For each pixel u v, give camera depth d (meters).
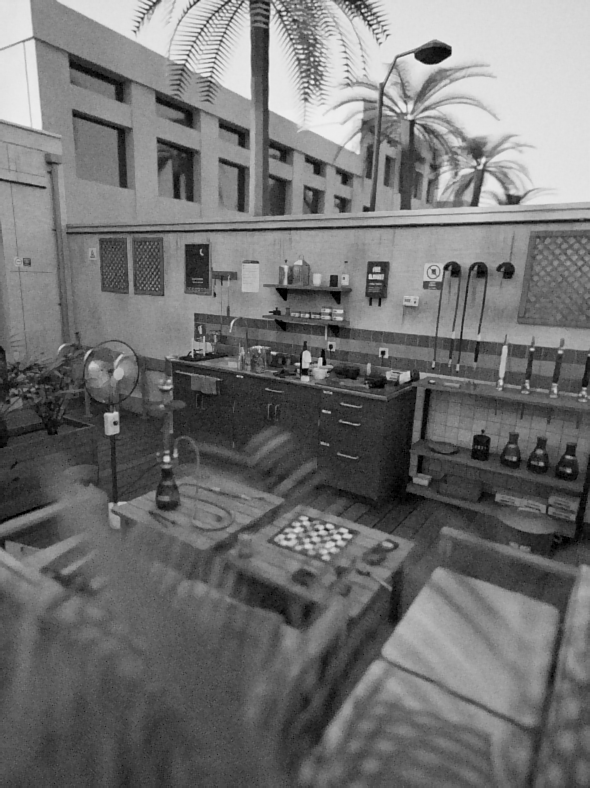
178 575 0.827
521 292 3.477
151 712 1.297
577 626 1.649
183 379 4.686
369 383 3.741
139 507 2.776
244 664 0.847
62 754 0.186
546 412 3.529
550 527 2.886
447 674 1.740
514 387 3.618
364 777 0.663
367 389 3.697
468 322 3.723
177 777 0.638
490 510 3.537
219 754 0.333
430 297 3.849
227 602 0.836
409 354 4.018
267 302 4.725
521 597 2.184
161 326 5.605
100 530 0.313
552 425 3.522
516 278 3.491
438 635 1.917
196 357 4.753
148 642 0.297
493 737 1.507
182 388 4.711
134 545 0.368
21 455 3.414
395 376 3.931
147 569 0.353
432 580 0.649
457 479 3.875
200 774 0.278
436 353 3.894
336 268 4.256
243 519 2.683
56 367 3.536
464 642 0.625
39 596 0.668
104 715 0.219
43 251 6.045
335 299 4.223
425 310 3.888
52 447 3.595
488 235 3.544
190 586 0.827
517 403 3.625
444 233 3.709
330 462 3.913
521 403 3.610
